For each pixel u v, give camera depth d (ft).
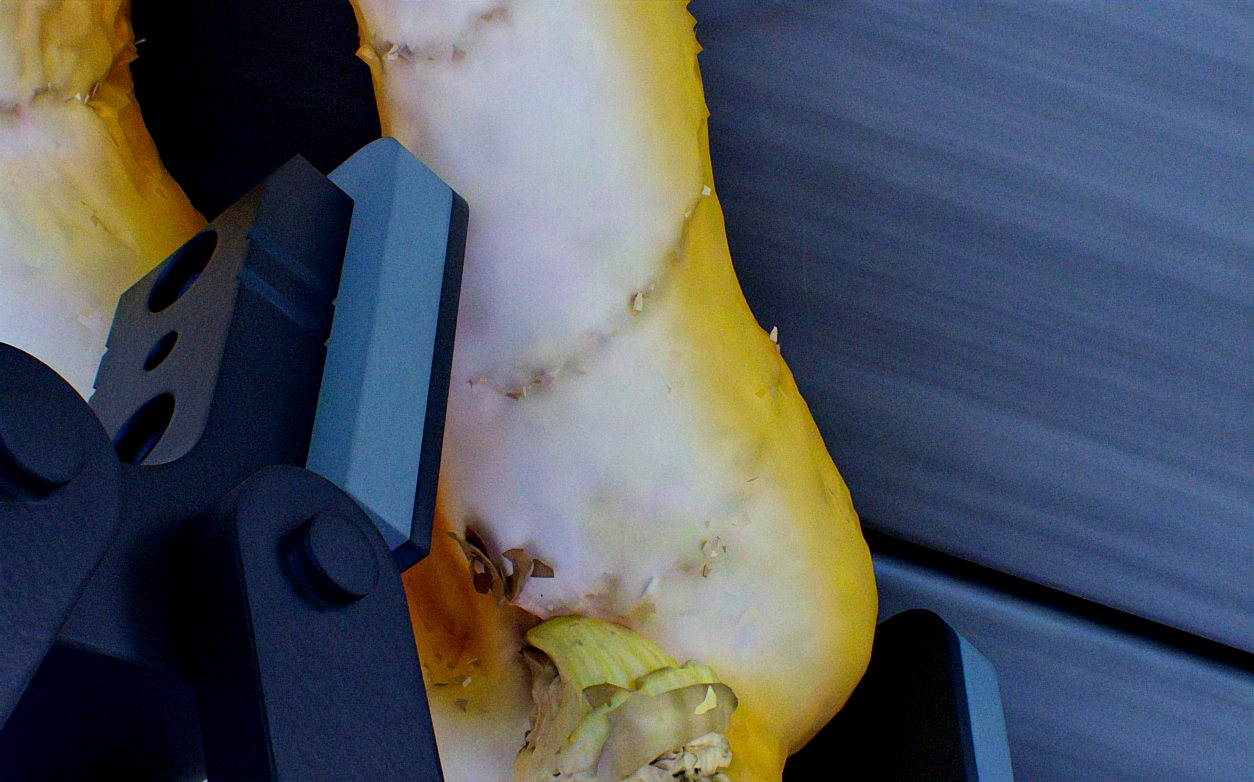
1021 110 0.581
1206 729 0.633
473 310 0.531
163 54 0.604
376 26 0.526
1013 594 0.635
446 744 0.545
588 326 0.527
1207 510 0.611
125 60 0.548
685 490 0.531
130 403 0.447
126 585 0.373
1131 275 0.592
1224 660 0.635
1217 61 0.571
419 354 0.456
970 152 0.586
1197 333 0.595
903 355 0.607
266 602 0.372
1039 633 0.630
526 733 0.539
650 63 0.522
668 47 0.528
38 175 0.522
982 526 0.621
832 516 0.560
